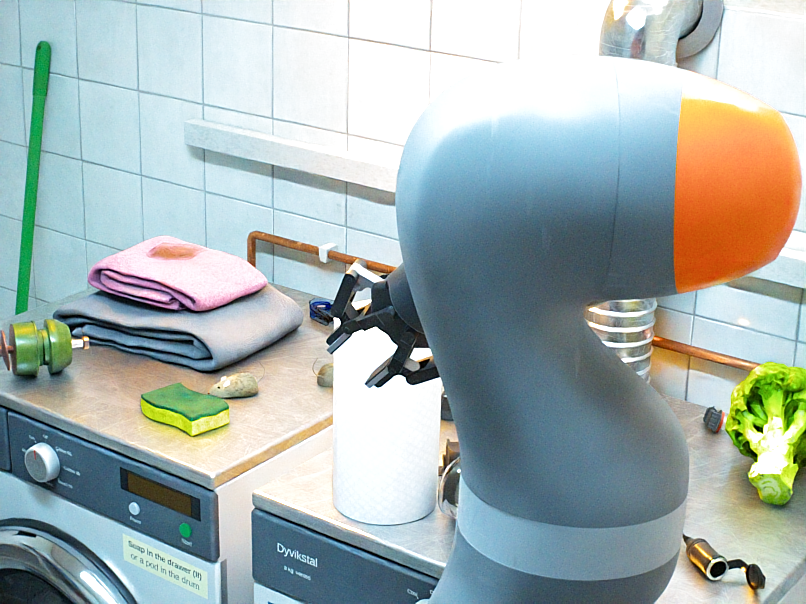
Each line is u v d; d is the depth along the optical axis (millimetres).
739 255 808
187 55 2547
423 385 1702
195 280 2167
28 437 2045
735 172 792
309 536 1776
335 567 1765
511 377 829
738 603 1604
